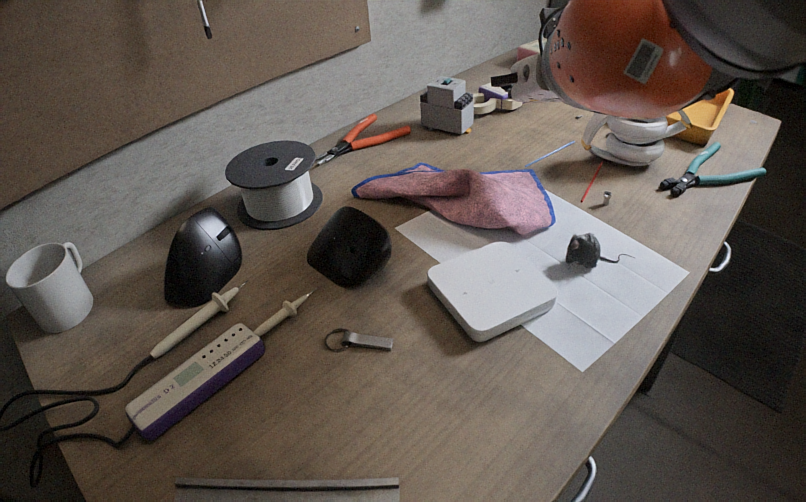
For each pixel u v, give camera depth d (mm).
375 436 427
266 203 658
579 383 448
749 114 843
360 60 848
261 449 424
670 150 752
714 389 1332
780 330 1449
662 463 1187
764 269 1672
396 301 551
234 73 672
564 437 408
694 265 549
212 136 712
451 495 379
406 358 490
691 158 730
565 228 621
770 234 1819
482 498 375
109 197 634
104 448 428
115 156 617
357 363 491
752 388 1306
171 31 580
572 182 699
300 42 725
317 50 754
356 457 413
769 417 1229
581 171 719
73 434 432
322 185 742
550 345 485
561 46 396
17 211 547
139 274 622
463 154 779
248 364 490
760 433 1197
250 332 499
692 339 1477
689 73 332
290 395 467
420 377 472
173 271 561
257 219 681
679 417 1282
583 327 498
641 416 1304
